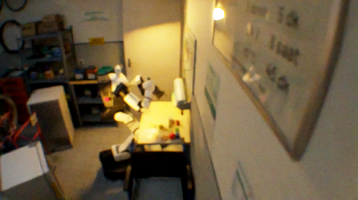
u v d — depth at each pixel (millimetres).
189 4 1899
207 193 1118
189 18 1921
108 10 2950
